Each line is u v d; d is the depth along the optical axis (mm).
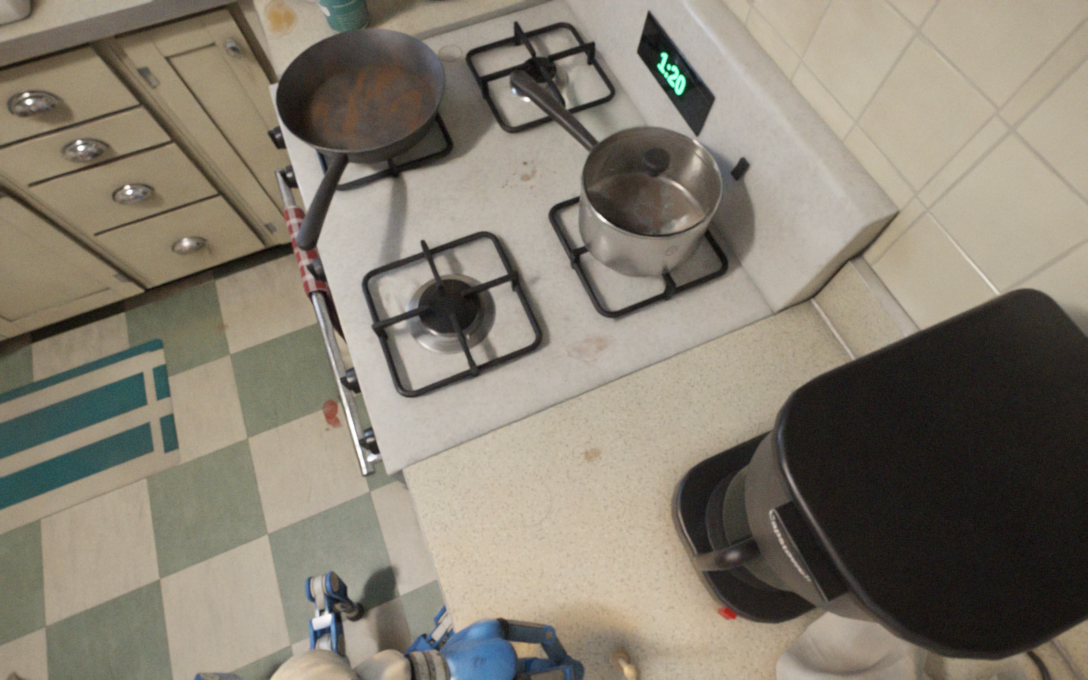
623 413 697
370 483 1571
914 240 587
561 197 849
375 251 815
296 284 1839
